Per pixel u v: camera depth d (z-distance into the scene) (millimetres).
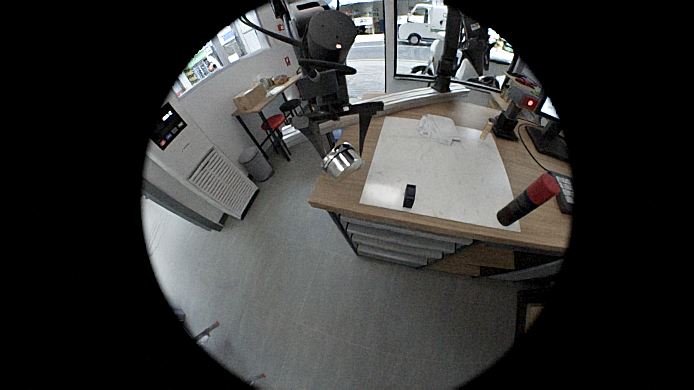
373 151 443
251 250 1278
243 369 730
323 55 162
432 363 710
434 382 632
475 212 309
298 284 1097
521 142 413
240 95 1138
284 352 827
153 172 714
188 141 790
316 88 157
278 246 1277
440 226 307
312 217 1393
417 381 657
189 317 929
